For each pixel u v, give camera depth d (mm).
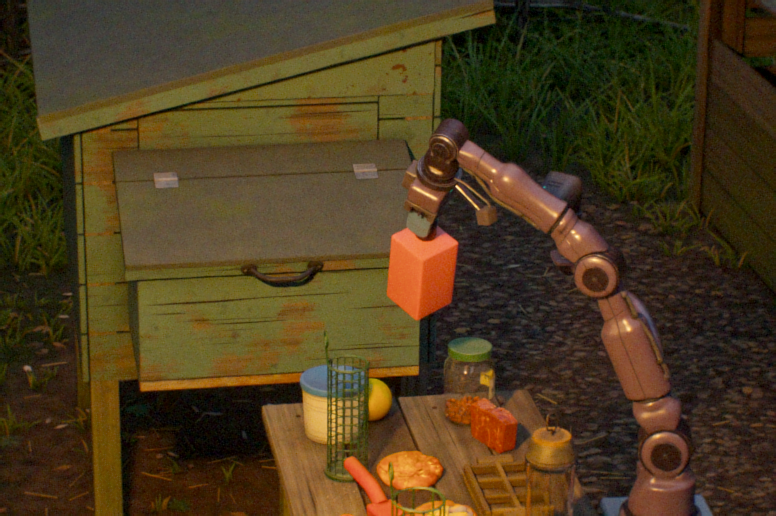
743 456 5438
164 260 4230
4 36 8168
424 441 3781
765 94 6405
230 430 5541
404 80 4564
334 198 4420
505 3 8468
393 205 4414
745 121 6586
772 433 5563
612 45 8449
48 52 4778
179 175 4448
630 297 3715
